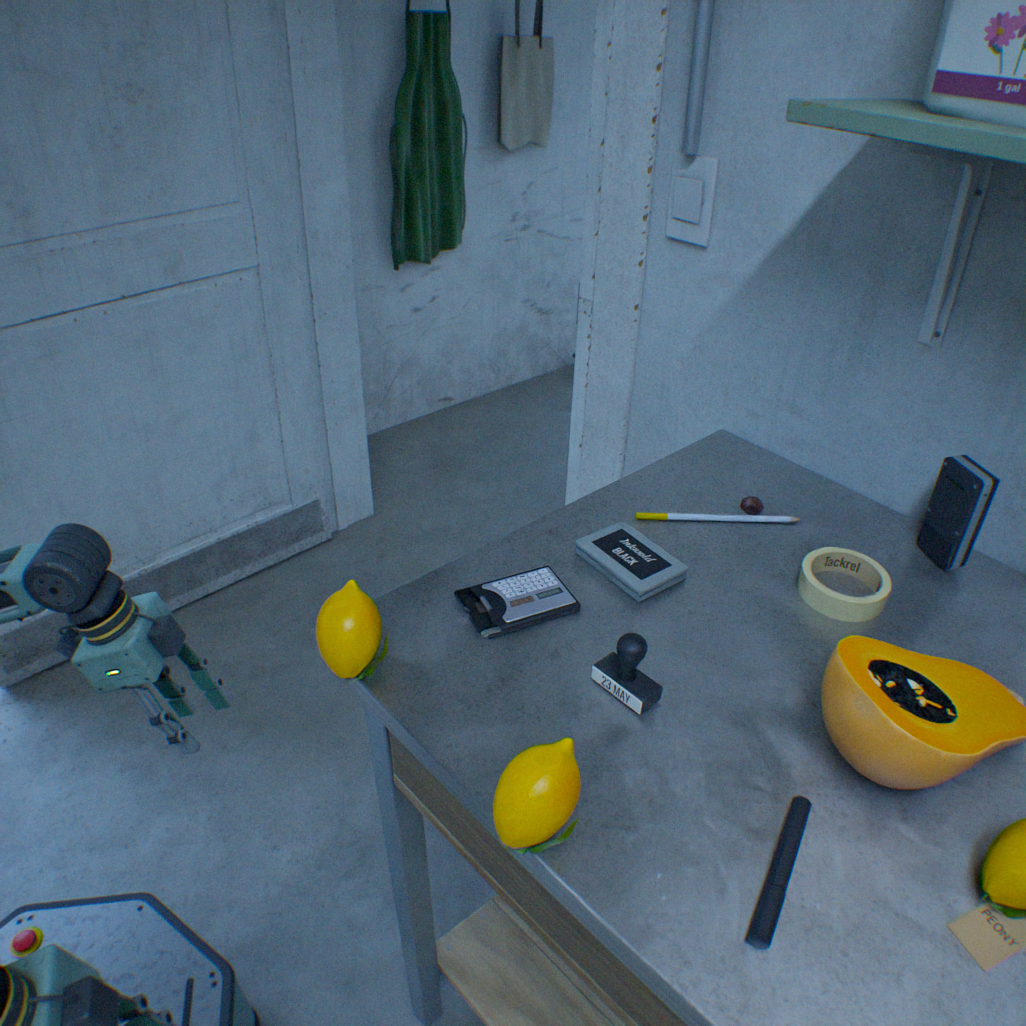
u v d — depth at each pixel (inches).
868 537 34.96
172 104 59.86
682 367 44.72
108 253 61.42
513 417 121.66
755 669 27.80
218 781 64.02
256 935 52.88
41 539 67.77
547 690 26.80
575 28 106.98
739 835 22.01
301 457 84.99
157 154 60.84
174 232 64.59
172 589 80.05
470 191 108.28
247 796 62.94
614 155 41.99
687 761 24.31
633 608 30.52
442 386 121.48
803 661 28.16
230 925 53.38
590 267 46.59
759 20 33.26
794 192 35.40
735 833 22.07
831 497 37.77
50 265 58.58
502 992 43.14
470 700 26.32
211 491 78.88
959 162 26.93
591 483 53.92
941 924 19.49
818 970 18.55
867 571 31.84
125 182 60.06
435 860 58.84
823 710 23.61
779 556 33.58
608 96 40.71
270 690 73.09
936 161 30.01
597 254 45.77
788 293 37.74
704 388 44.06
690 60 36.69
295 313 76.70
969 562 33.49
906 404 35.10
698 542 34.31
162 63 57.89
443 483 104.99
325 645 26.00
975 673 25.86
